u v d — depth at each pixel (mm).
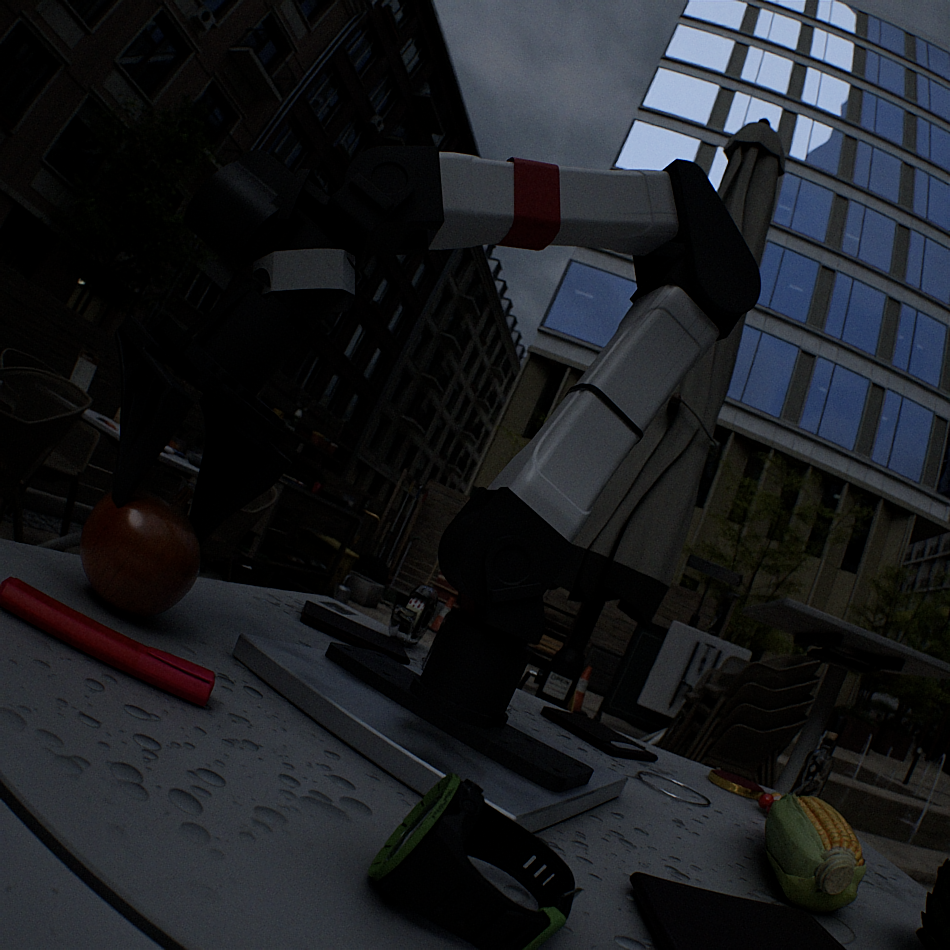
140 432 355
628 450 451
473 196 419
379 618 6654
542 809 317
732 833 455
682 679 5092
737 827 481
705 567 6900
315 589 6347
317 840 217
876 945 248
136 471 343
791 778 1543
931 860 3330
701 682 4201
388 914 183
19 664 213
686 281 456
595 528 1620
